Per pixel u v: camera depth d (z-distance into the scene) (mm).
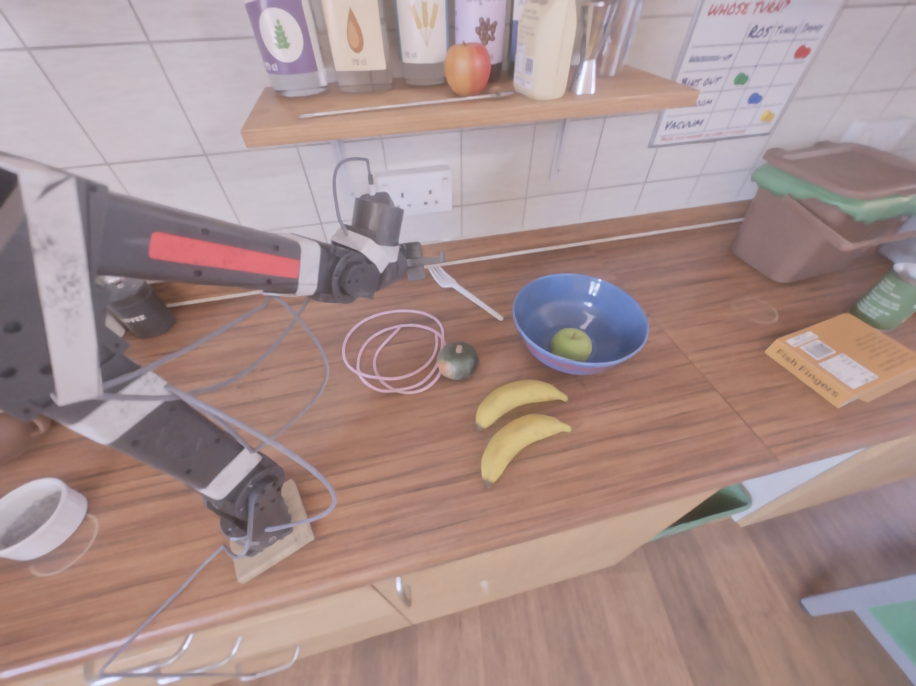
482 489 502
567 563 846
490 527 468
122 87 528
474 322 732
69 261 179
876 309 682
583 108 488
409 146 675
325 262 364
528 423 536
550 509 482
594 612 1124
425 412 589
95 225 186
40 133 543
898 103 857
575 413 583
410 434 562
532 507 485
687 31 646
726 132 799
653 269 847
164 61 519
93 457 544
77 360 194
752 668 1030
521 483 507
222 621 416
